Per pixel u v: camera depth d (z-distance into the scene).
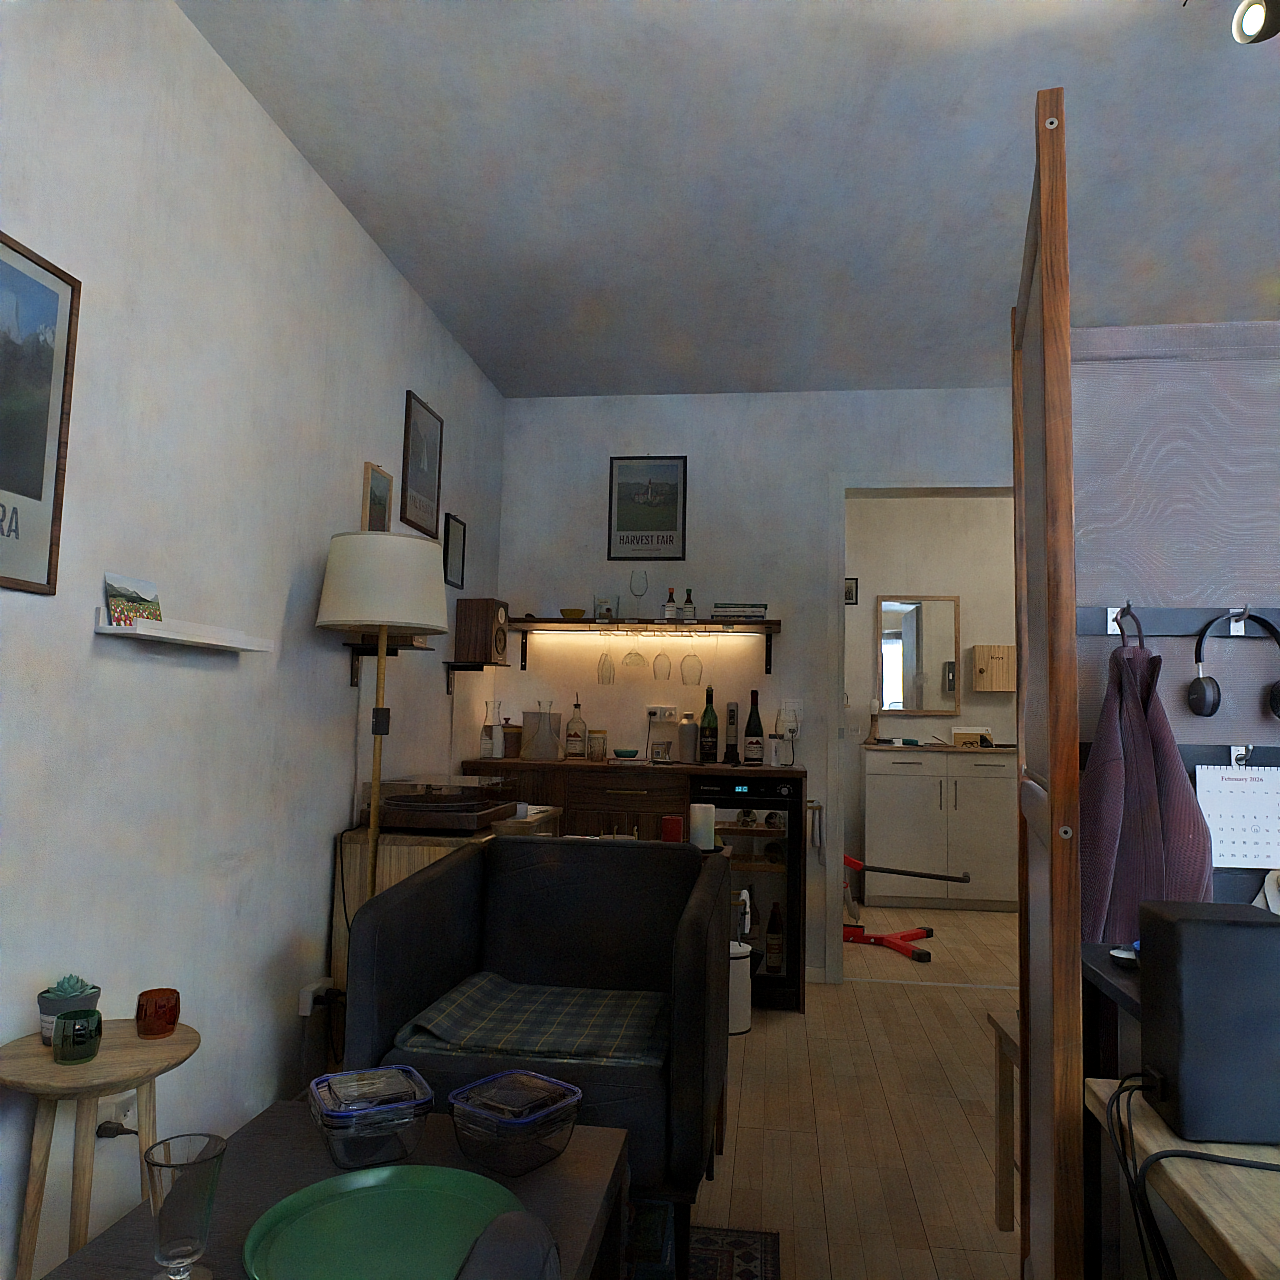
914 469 4.051
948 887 5.474
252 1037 2.262
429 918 2.020
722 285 3.149
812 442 4.120
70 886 1.667
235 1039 2.190
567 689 4.162
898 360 3.763
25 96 1.541
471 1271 0.604
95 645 1.726
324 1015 2.629
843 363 3.809
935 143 2.345
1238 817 1.625
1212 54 2.002
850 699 5.996
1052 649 1.083
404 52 2.062
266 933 2.323
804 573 4.073
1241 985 0.732
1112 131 2.276
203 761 2.060
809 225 2.753
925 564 6.011
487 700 4.109
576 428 4.266
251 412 2.234
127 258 1.796
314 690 2.559
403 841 2.636
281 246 2.359
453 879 2.172
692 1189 1.682
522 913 2.324
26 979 1.568
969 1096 2.728
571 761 3.847
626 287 3.180
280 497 2.371
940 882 5.482
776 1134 2.452
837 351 3.687
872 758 5.596
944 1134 2.470
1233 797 1.629
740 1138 2.424
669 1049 1.838
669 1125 1.691
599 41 2.016
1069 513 1.090
